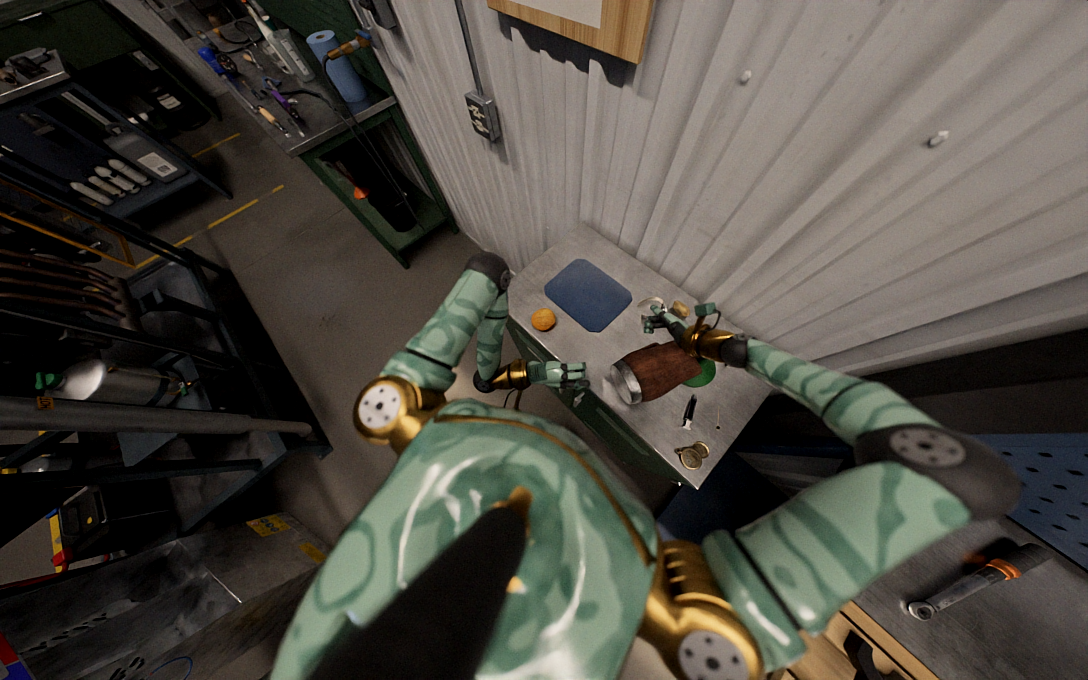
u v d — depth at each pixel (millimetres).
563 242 853
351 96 1242
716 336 396
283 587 1075
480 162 1143
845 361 575
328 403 1634
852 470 203
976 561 496
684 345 438
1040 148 272
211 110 2906
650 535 208
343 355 1755
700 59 412
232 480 1238
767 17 339
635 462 984
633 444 746
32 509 705
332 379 1694
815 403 264
